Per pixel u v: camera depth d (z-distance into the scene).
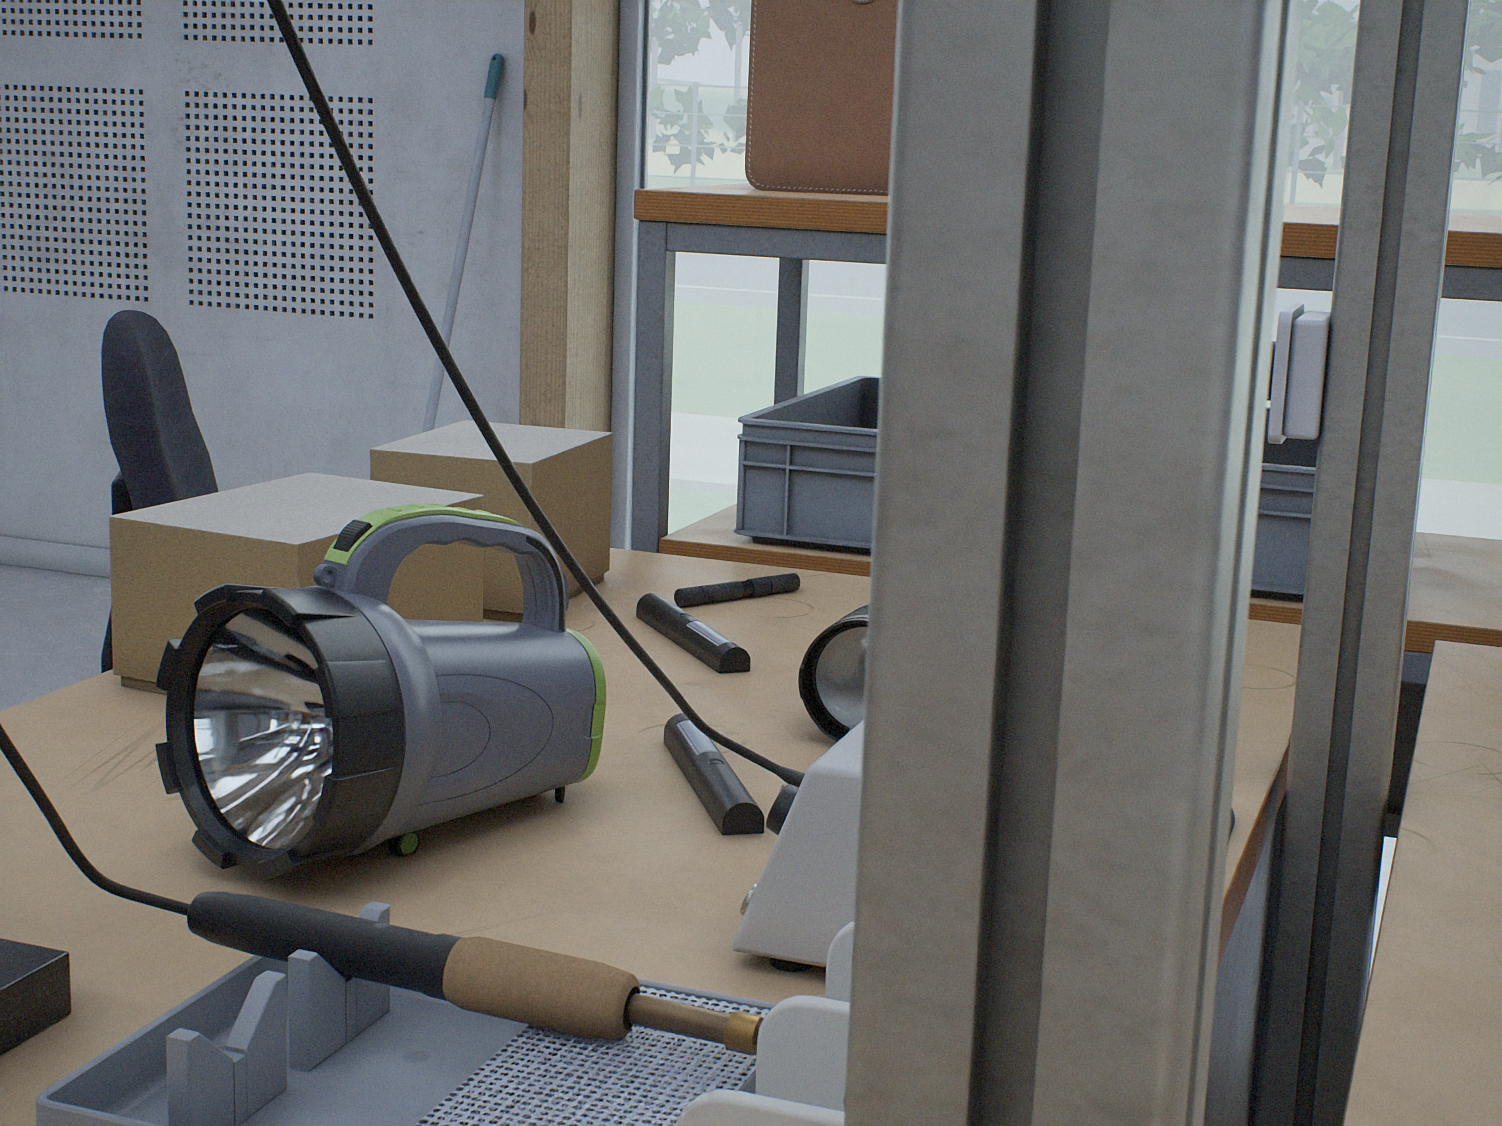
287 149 4.730
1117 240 0.341
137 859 1.130
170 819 1.194
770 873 0.997
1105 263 0.342
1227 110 0.331
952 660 0.364
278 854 1.077
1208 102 0.332
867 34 1.994
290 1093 0.855
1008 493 0.358
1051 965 0.368
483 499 1.556
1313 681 1.291
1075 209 0.360
